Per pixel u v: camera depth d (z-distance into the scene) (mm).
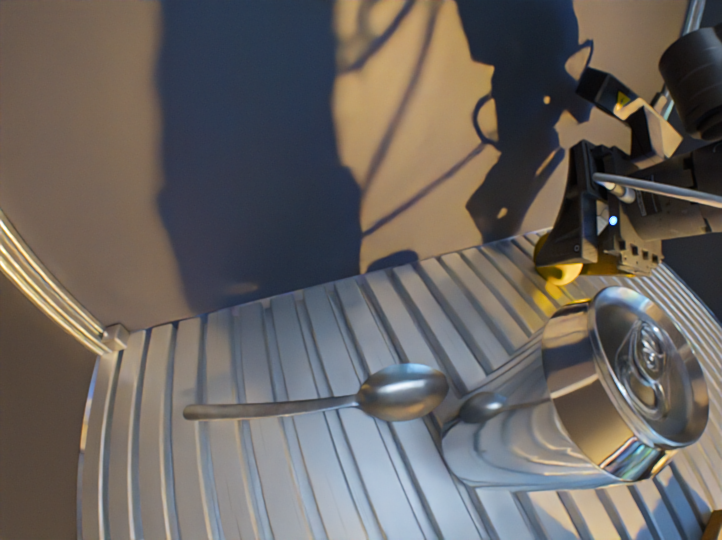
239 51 85
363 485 116
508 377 77
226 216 146
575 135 193
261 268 187
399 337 188
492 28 104
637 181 85
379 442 133
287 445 135
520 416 62
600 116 181
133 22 54
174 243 143
